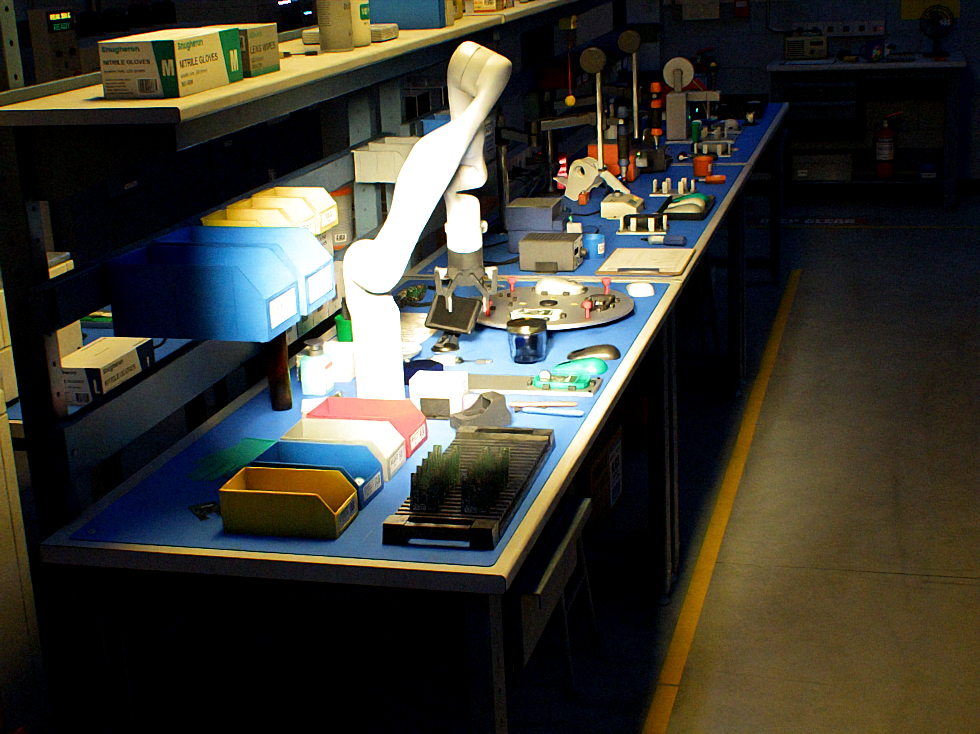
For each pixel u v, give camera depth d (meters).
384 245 2.826
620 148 4.452
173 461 2.749
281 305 2.495
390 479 2.599
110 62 2.267
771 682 3.638
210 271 2.441
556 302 3.585
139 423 2.653
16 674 3.065
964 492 4.734
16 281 2.388
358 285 2.878
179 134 2.182
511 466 2.557
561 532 2.608
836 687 3.599
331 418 2.721
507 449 2.475
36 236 2.378
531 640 2.463
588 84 9.870
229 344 3.000
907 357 6.157
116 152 2.301
